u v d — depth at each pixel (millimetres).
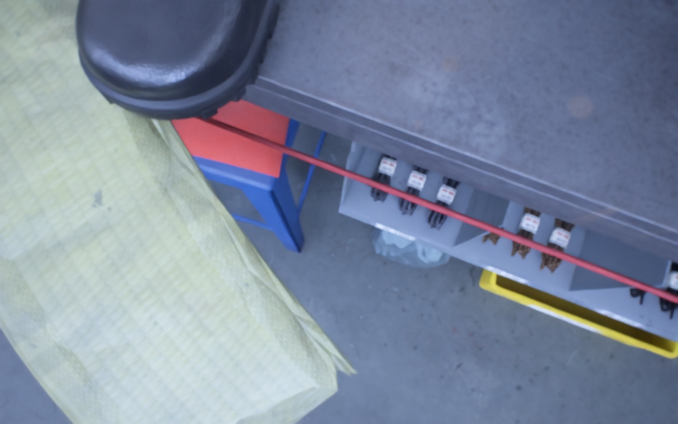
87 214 324
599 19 362
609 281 616
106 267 322
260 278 337
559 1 364
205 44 280
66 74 337
